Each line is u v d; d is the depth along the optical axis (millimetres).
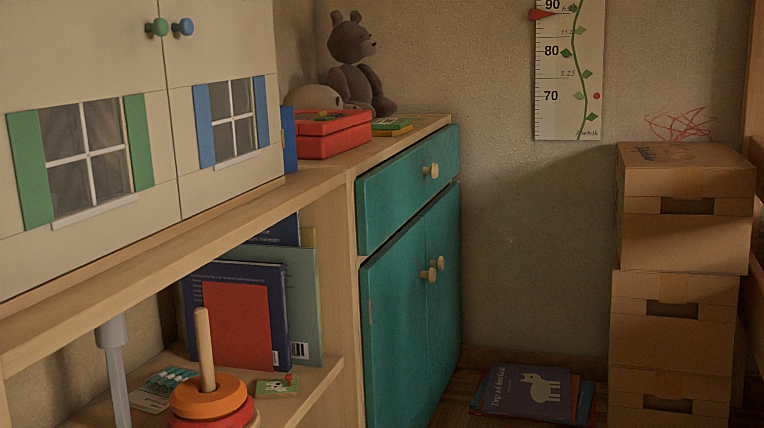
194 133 776
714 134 1572
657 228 1340
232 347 1120
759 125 1488
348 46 1583
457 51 1698
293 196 916
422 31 1712
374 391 1184
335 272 1122
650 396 1447
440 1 1682
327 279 1130
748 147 1504
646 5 1550
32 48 559
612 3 1570
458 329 1809
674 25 1543
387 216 1209
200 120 781
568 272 1748
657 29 1555
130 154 674
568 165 1685
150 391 1059
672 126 1594
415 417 1440
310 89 1444
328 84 1583
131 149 673
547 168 1701
